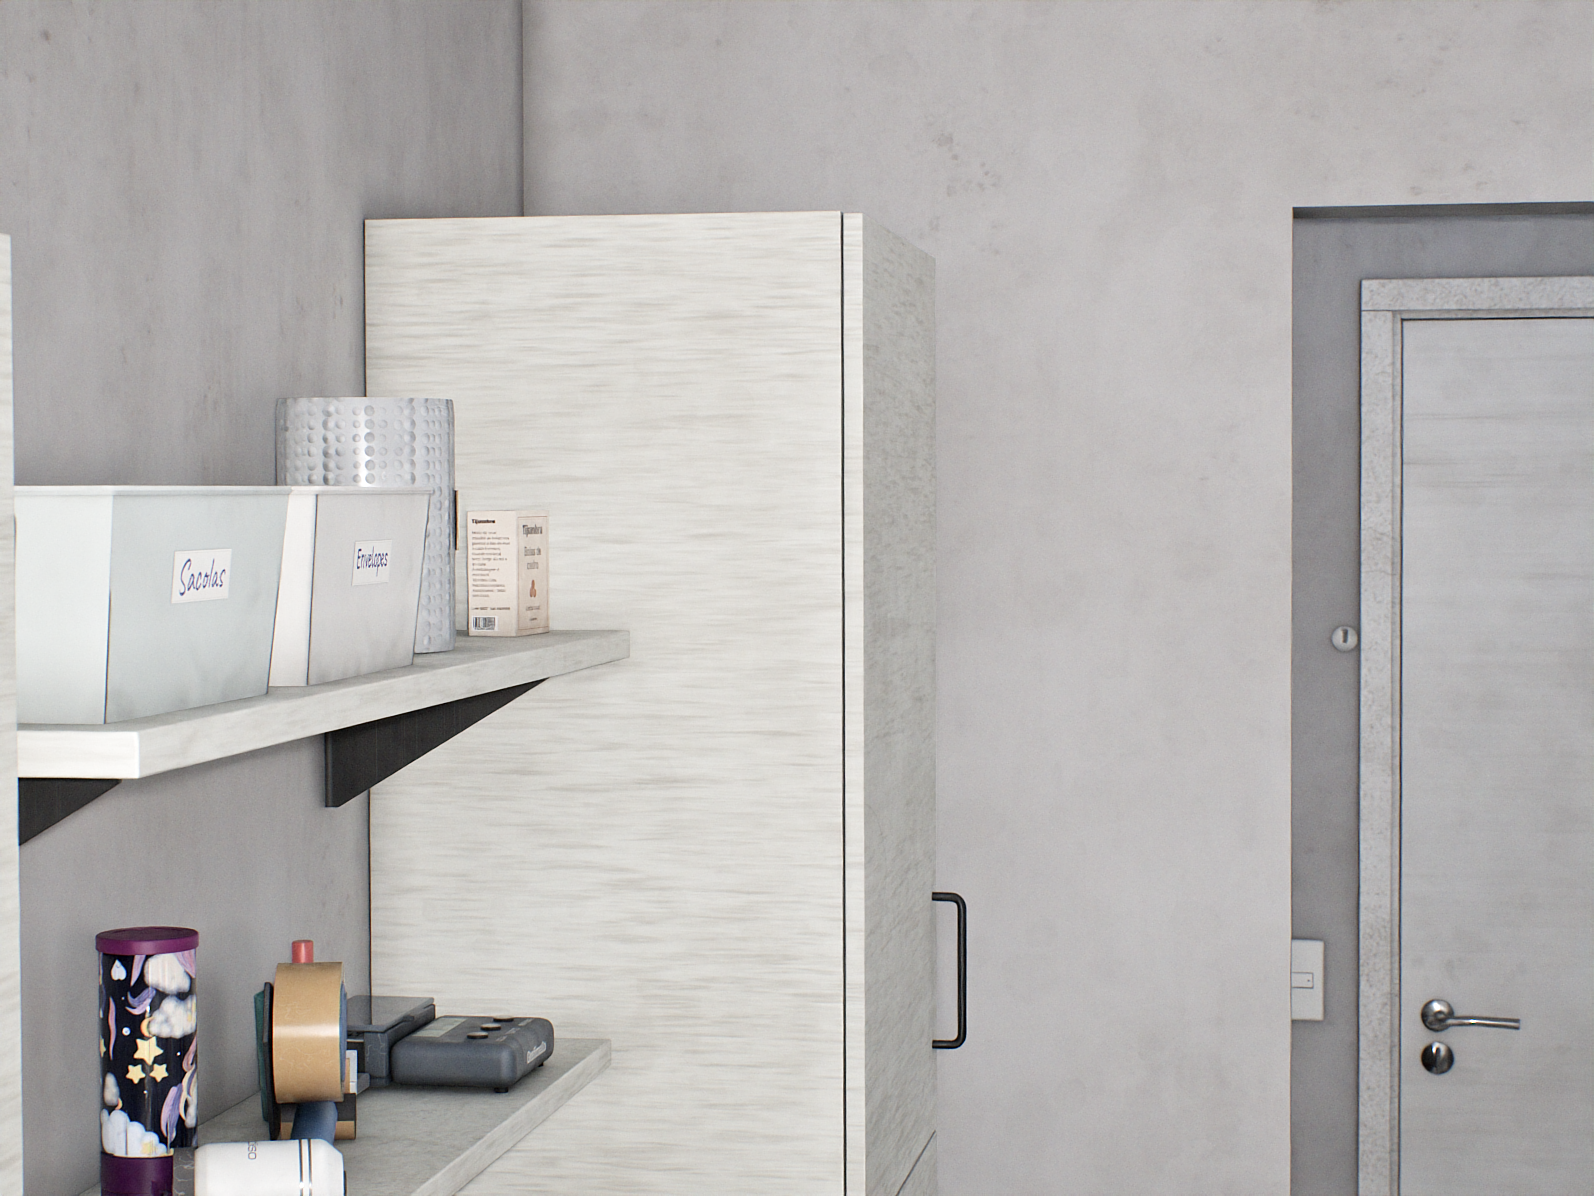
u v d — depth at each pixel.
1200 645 3.365
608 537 2.854
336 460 2.396
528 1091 2.592
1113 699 3.382
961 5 3.382
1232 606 3.357
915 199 3.398
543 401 2.860
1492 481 4.645
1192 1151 3.386
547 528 2.777
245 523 1.882
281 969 2.300
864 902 2.830
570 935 2.874
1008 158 3.379
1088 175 3.366
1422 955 4.688
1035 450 3.386
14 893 1.582
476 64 3.273
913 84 3.394
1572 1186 4.664
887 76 3.398
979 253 3.388
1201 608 3.363
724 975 2.852
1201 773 3.370
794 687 2.831
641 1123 2.870
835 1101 2.839
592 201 3.458
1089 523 3.380
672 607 2.847
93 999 2.251
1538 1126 4.669
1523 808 4.655
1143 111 3.353
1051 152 3.371
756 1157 2.853
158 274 2.375
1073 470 3.380
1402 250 4.654
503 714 2.877
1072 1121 3.407
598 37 3.450
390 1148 2.368
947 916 3.421
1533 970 4.661
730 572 2.837
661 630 2.849
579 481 2.857
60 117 2.188
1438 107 3.302
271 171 2.631
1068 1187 3.410
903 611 3.093
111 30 2.281
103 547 1.684
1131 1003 3.391
